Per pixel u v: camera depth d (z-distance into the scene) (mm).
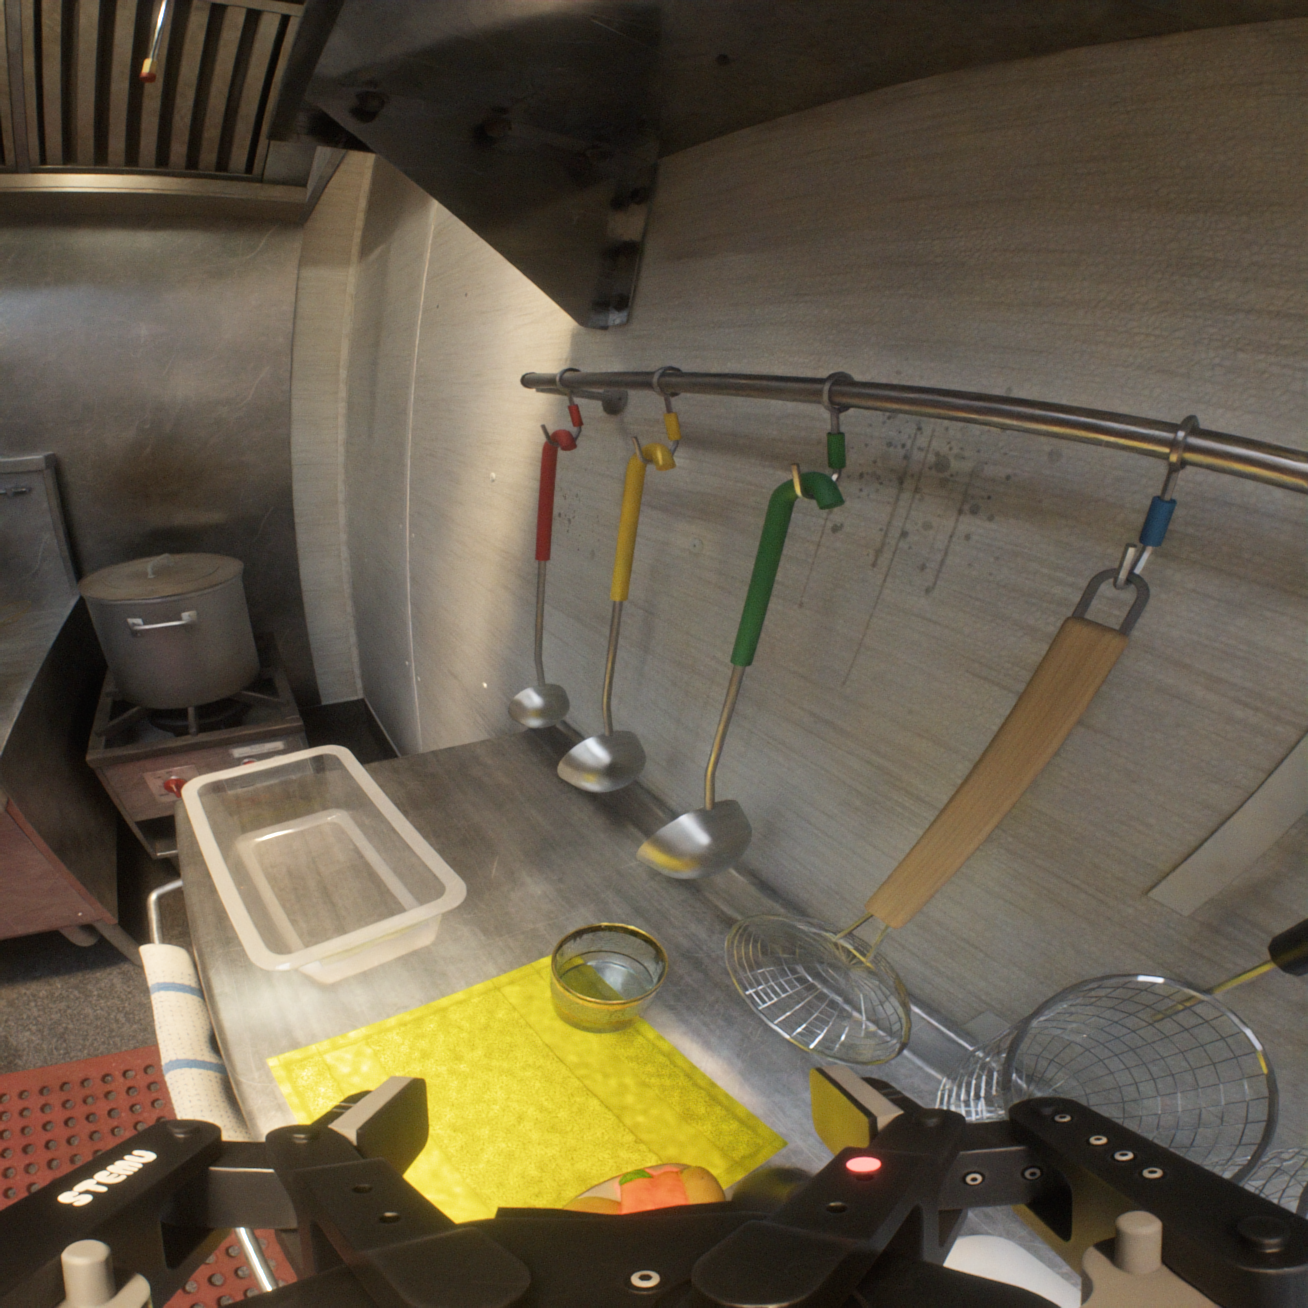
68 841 754
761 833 475
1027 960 294
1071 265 203
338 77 221
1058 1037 274
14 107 450
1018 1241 188
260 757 1157
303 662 1784
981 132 199
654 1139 277
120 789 986
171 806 1076
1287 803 182
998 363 250
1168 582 217
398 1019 347
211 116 669
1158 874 232
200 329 1111
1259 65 94
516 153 338
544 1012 375
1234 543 191
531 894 501
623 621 568
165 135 681
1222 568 197
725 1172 254
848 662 374
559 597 659
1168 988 223
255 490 1428
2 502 985
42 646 999
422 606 1112
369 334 1167
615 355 488
